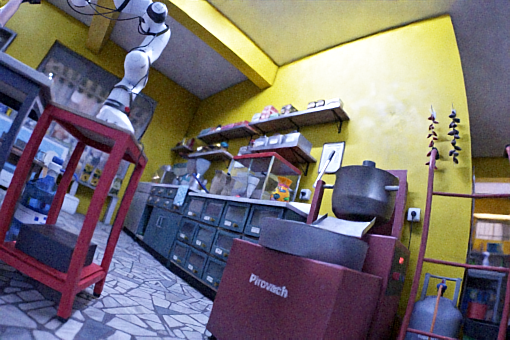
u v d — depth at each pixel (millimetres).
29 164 707
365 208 1258
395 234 1107
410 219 1428
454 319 858
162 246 2456
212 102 4608
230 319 940
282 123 2657
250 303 908
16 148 1250
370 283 893
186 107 4864
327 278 739
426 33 1832
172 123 4670
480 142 3142
